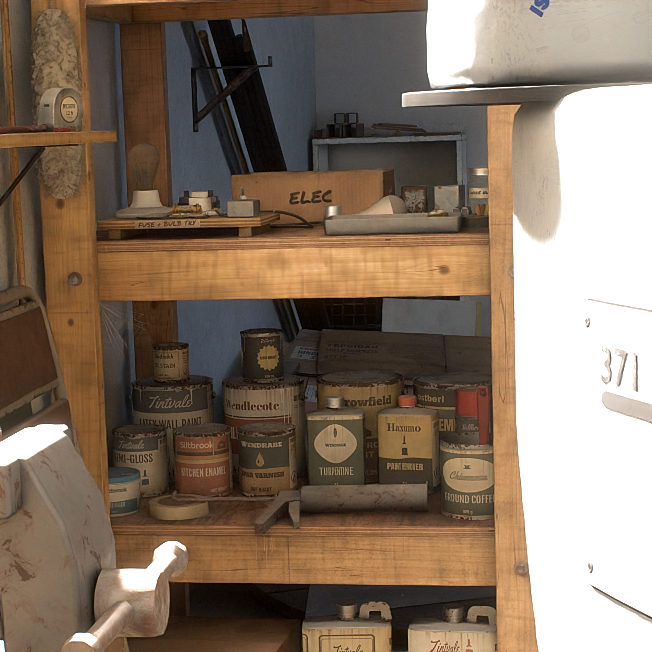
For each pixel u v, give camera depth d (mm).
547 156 611
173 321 3486
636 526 554
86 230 2906
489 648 2995
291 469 3197
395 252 2867
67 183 2826
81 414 2951
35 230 2946
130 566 3013
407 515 3004
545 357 627
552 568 632
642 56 609
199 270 2924
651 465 543
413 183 6037
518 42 623
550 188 609
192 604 3989
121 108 3506
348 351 4590
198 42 4086
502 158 2781
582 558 599
